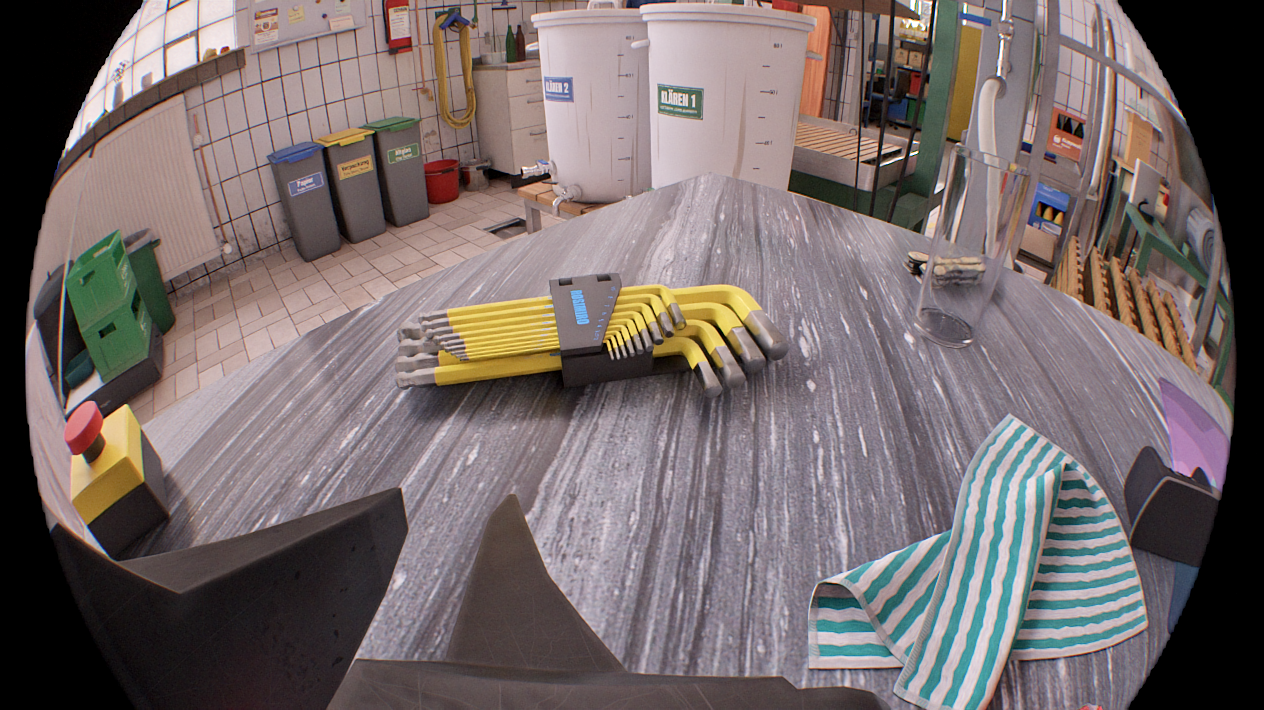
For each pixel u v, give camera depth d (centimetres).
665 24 111.8
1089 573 18.5
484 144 328.8
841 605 19.9
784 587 21.0
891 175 156.1
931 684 16.0
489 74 289.5
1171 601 13.9
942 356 35.3
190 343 181.3
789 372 33.8
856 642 18.3
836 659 17.8
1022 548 19.6
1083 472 24.4
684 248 50.3
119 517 18.5
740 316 37.2
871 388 32.3
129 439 20.1
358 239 260.4
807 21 105.9
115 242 128.6
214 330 189.8
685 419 30.2
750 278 45.1
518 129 302.0
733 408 31.0
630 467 27.2
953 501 24.2
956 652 16.9
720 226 55.5
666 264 47.3
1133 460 24.6
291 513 23.5
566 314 33.4
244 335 185.2
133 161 160.0
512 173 318.9
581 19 131.8
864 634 18.6
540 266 47.2
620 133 156.9
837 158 150.1
